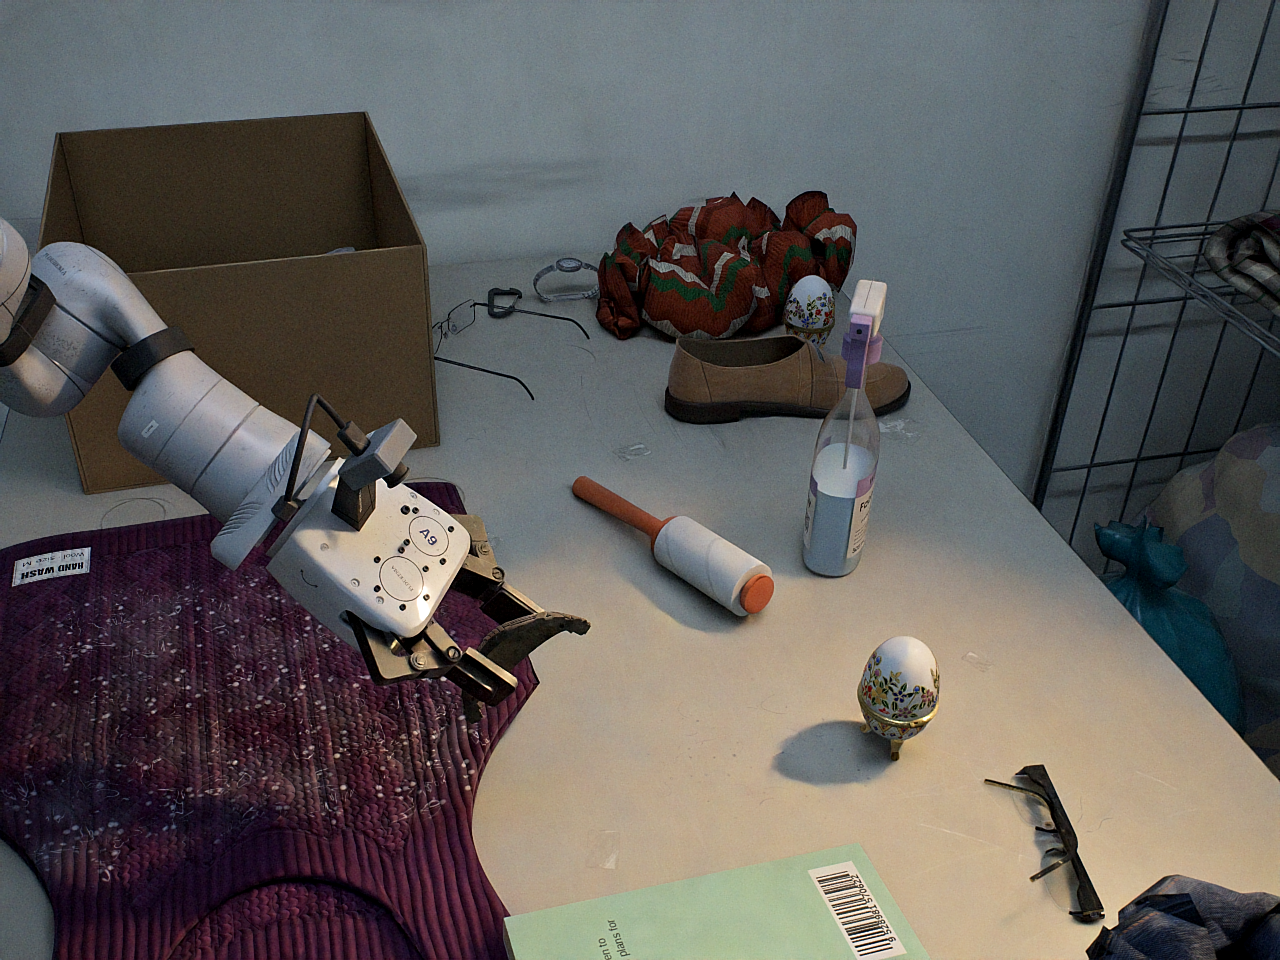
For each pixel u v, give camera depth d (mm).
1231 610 1781
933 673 921
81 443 1183
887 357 1492
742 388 1340
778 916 808
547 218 1694
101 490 1216
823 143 1737
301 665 1006
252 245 1537
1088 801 932
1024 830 907
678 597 1113
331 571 759
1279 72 1862
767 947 787
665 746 965
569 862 872
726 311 1471
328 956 798
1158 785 947
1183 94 1840
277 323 1178
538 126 1622
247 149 1474
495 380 1420
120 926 802
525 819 902
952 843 896
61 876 831
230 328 1167
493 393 1396
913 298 1915
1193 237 1987
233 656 1012
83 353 743
